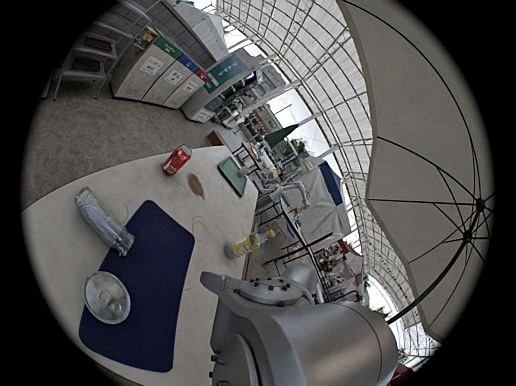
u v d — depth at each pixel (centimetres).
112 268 13.1
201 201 53.5
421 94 27.7
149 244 24.6
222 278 13.1
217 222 56.0
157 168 38.6
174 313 18.9
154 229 28.1
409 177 91.6
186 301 24.0
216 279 13.1
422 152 59.8
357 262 544.4
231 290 6.4
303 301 5.8
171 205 38.0
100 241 13.3
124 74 56.2
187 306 23.2
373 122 94.5
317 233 422.6
